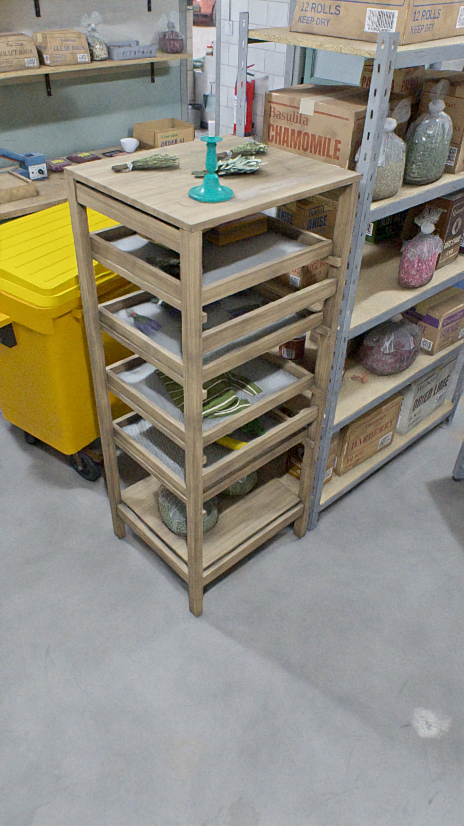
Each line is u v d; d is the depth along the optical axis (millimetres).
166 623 2066
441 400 2850
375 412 2390
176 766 1710
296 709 1846
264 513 2198
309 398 2225
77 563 2254
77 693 1867
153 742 1759
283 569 2256
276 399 1830
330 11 1567
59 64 2897
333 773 1706
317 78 4101
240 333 1514
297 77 4201
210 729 1792
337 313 1772
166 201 1336
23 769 1694
